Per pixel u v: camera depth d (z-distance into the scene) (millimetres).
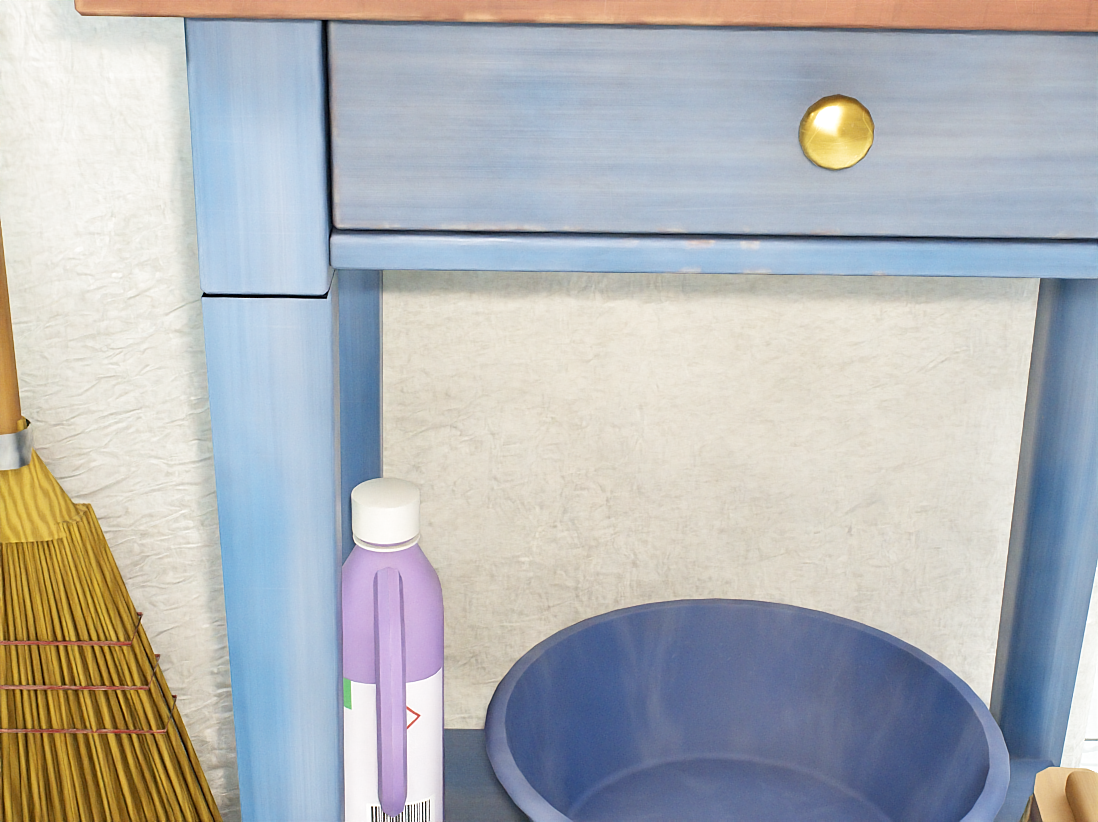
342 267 757
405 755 1001
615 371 1208
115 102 1129
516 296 1185
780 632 1203
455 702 1310
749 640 1207
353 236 752
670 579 1273
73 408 1212
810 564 1270
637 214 749
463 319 1191
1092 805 1068
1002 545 1267
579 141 736
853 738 1180
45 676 1221
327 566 806
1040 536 1154
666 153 739
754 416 1224
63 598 1198
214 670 1295
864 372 1212
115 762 1247
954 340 1205
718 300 1190
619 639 1189
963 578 1277
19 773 1253
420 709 1028
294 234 741
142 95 1128
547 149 737
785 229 753
